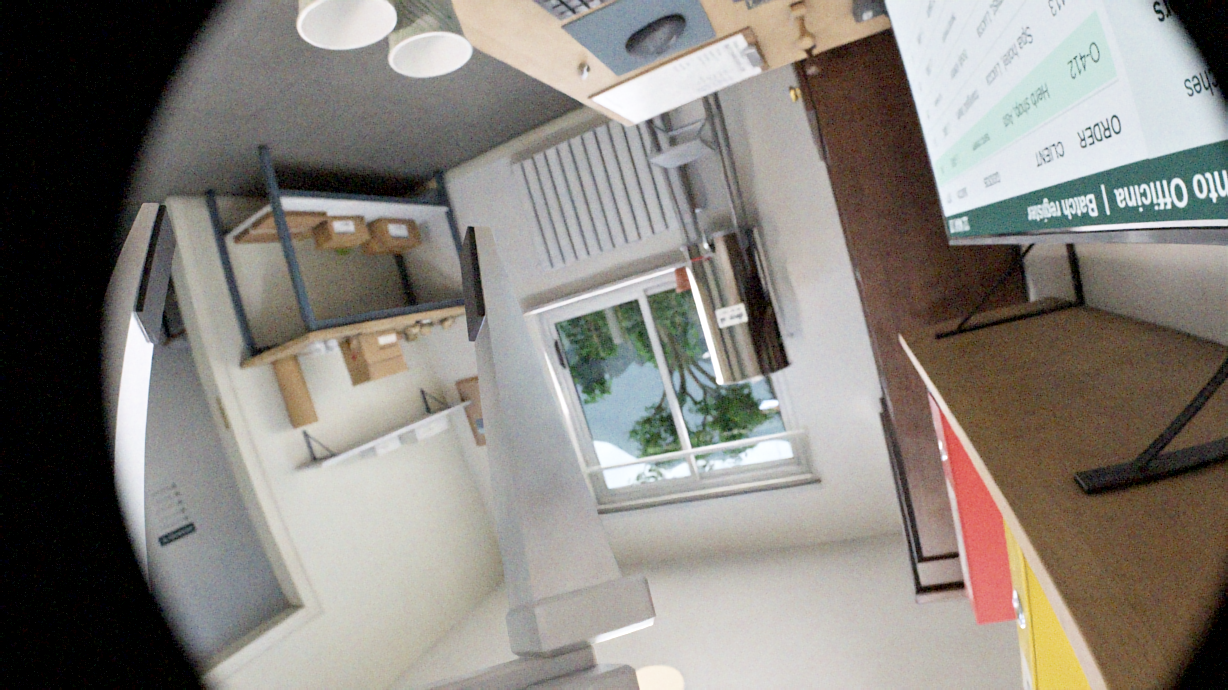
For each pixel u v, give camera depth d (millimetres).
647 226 2679
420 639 2776
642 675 2070
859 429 2683
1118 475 305
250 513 2201
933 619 2006
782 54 983
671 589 2824
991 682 1607
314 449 2490
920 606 2109
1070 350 595
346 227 2492
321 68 1631
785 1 771
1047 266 924
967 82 362
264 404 2294
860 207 1114
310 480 2429
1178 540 234
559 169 2753
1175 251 508
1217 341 461
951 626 1934
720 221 2676
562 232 2821
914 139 1055
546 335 3159
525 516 118
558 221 2814
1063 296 881
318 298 2696
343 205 2356
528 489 121
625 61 830
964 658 1753
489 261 149
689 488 2995
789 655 2064
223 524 3230
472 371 3319
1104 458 341
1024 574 320
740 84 2512
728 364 2232
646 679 2035
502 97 2356
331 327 2157
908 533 1486
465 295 155
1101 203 218
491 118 2546
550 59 756
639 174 2634
